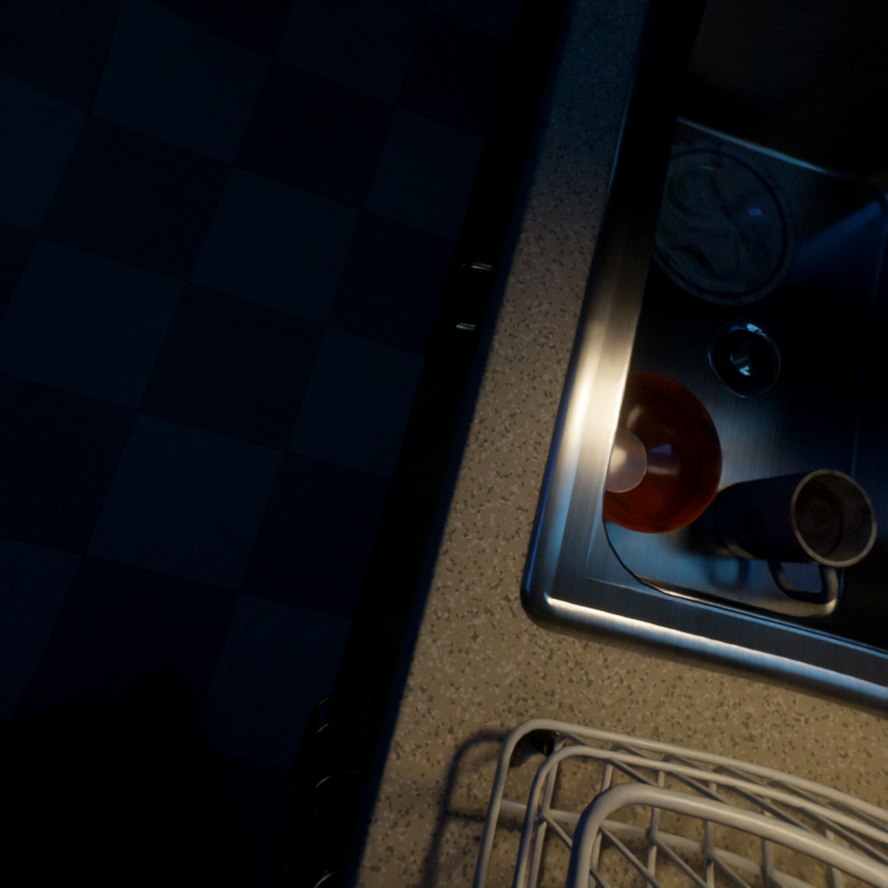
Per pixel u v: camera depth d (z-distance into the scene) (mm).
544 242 353
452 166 1380
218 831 1058
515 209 383
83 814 854
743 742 326
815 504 518
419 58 1412
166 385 1167
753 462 565
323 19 1376
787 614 546
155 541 1116
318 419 1217
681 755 292
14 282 1143
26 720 954
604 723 312
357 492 1207
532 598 311
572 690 311
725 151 600
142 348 1170
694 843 290
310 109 1331
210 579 1124
